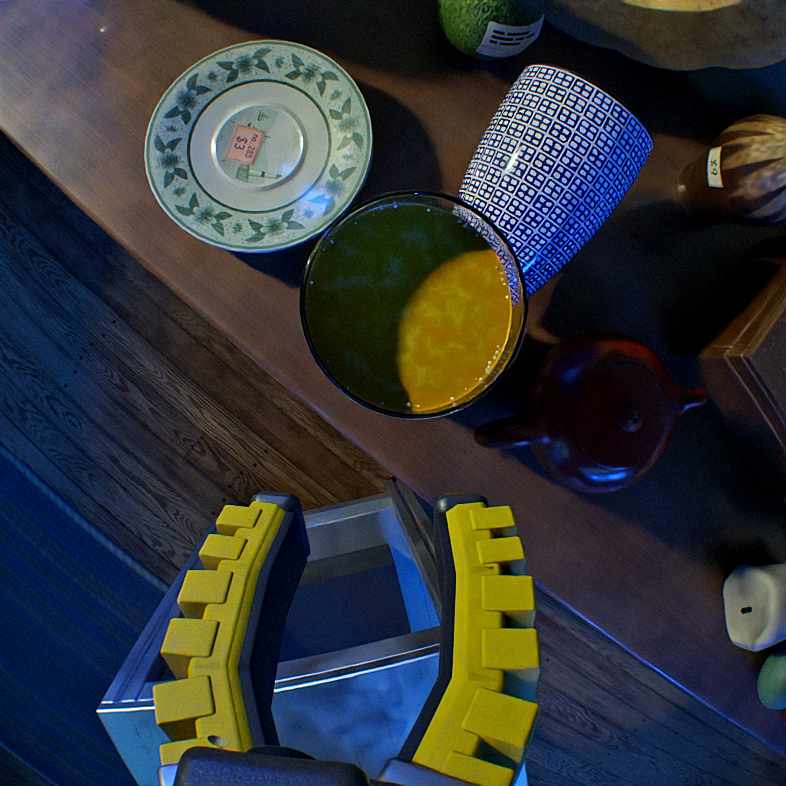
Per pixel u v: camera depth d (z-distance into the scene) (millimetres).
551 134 256
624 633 405
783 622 350
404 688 465
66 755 1053
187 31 331
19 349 1020
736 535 418
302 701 451
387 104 357
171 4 327
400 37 356
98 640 1067
